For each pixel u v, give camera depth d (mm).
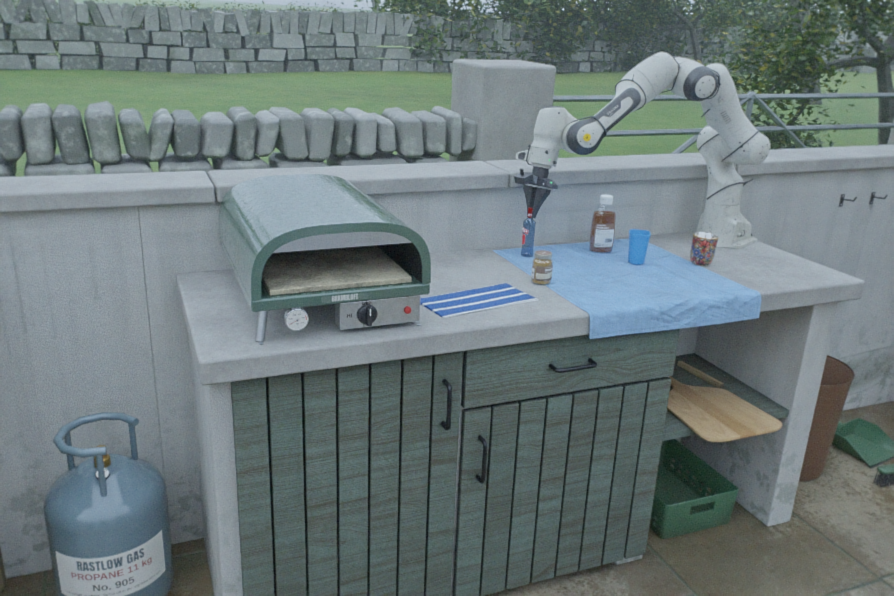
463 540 2185
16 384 2164
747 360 2725
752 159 2542
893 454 3207
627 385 2228
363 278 1845
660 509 2604
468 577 2238
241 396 1789
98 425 2287
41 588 2310
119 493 2022
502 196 2534
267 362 1747
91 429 2283
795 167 2922
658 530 2634
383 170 2439
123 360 2251
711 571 2488
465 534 2180
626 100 2326
